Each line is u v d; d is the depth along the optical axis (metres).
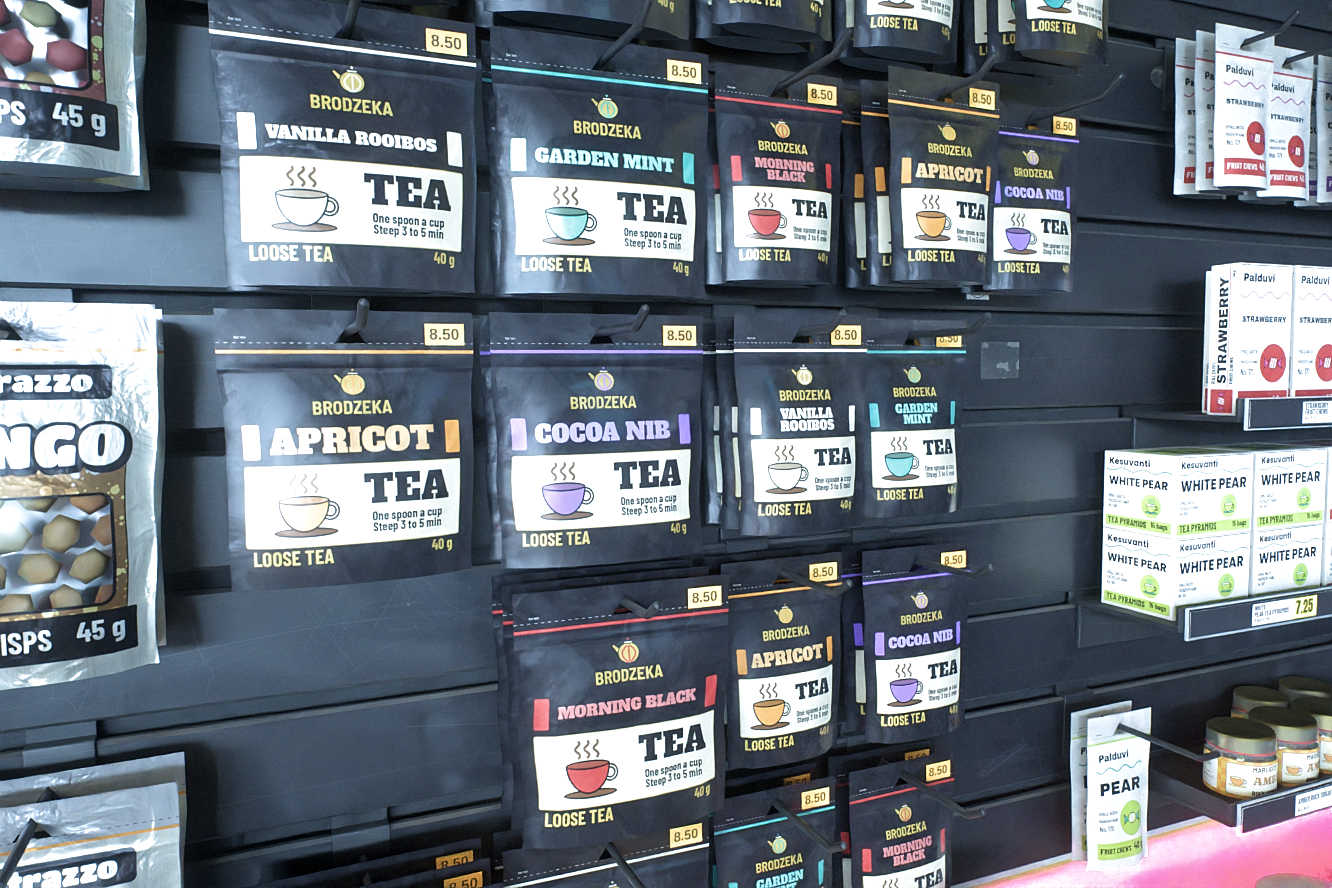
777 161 0.576
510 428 0.520
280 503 0.474
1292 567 0.755
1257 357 0.722
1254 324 0.718
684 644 0.541
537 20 0.523
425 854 0.537
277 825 0.536
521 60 0.510
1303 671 0.893
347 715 0.548
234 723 0.526
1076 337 0.756
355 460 0.487
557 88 0.516
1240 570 0.730
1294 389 0.738
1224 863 0.894
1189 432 0.808
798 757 0.599
